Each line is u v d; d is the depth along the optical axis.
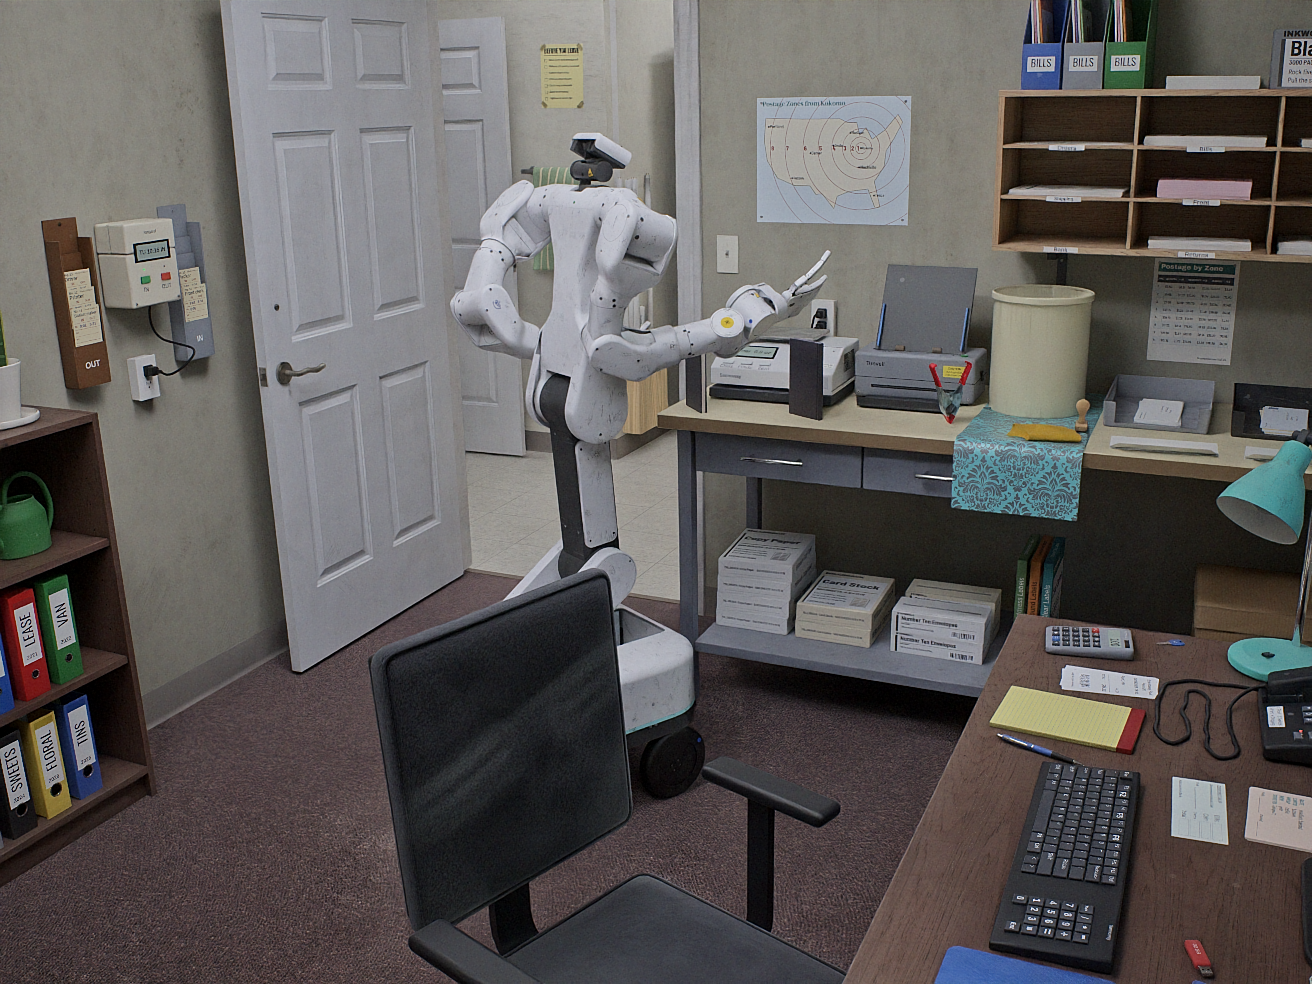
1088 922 1.426
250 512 3.842
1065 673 2.094
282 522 3.711
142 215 3.332
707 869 2.842
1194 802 1.699
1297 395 3.239
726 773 1.930
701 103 3.782
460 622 1.731
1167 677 2.072
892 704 3.601
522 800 1.835
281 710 3.636
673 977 1.785
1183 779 1.758
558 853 1.901
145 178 3.327
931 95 3.499
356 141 3.820
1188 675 2.077
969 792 1.745
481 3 5.769
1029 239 3.356
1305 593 2.075
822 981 1.779
